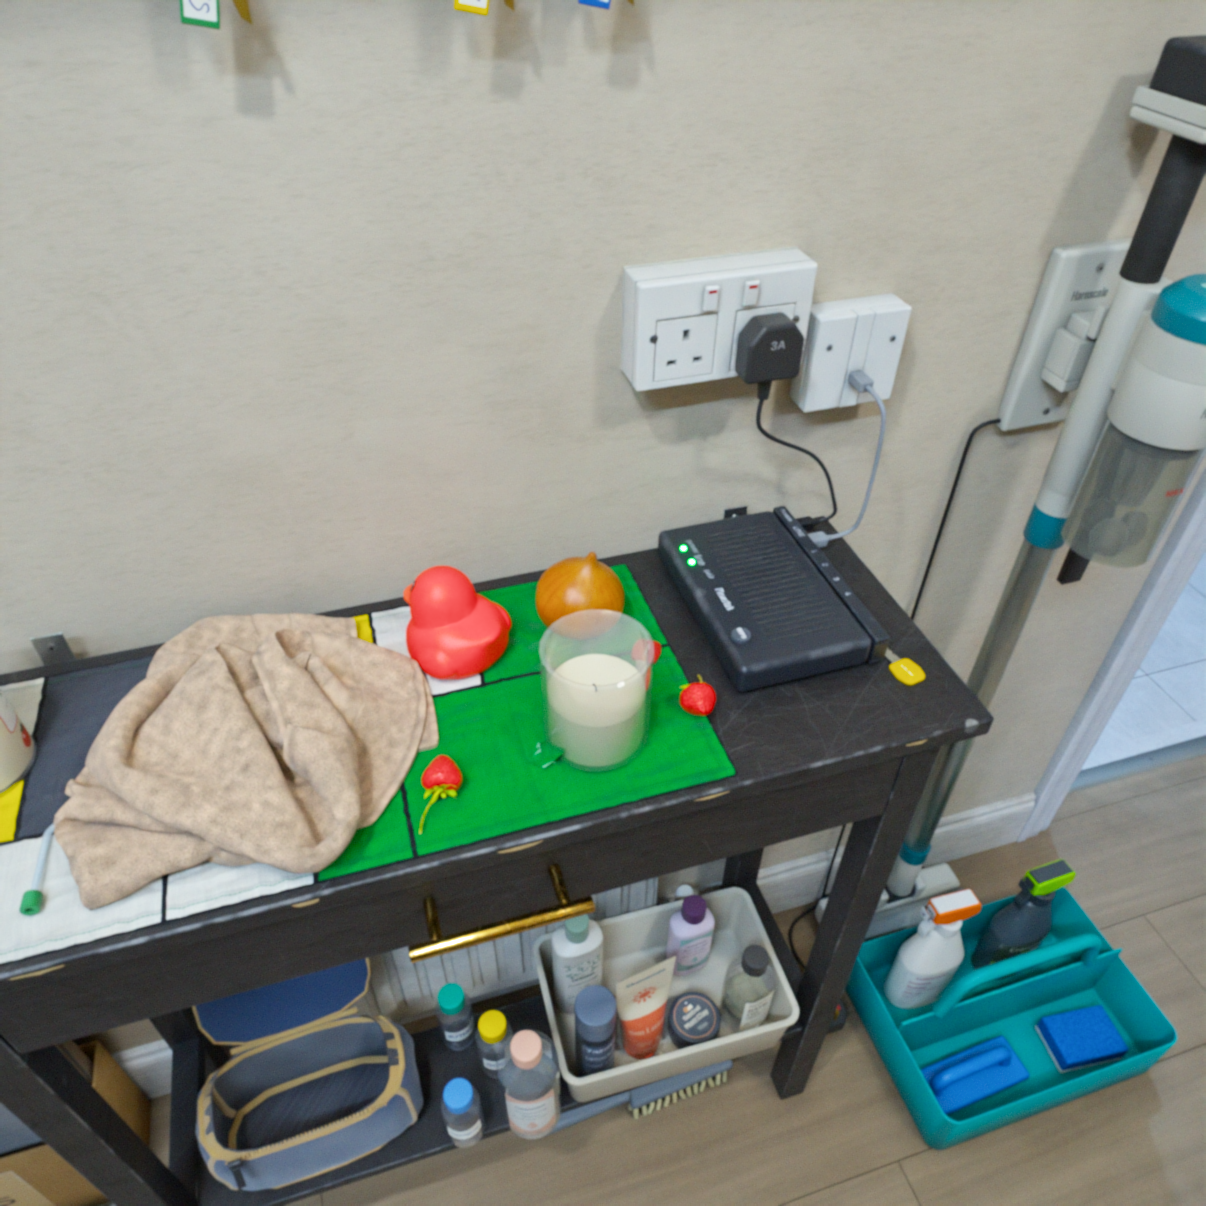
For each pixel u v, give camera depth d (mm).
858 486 921
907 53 656
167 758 618
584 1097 1025
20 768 653
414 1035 1098
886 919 1392
